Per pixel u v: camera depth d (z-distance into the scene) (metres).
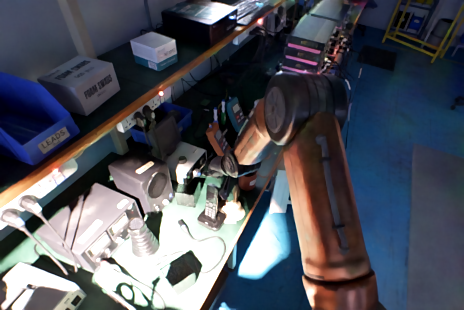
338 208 0.329
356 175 2.384
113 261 0.924
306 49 1.631
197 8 1.221
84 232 0.835
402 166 2.530
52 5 0.874
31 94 0.692
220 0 1.624
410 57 4.292
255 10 1.520
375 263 1.838
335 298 0.324
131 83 0.935
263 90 1.758
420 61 4.228
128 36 1.186
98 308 0.825
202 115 1.484
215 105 1.591
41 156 0.663
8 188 0.606
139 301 0.850
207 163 1.205
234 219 1.079
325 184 0.331
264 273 1.711
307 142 0.338
